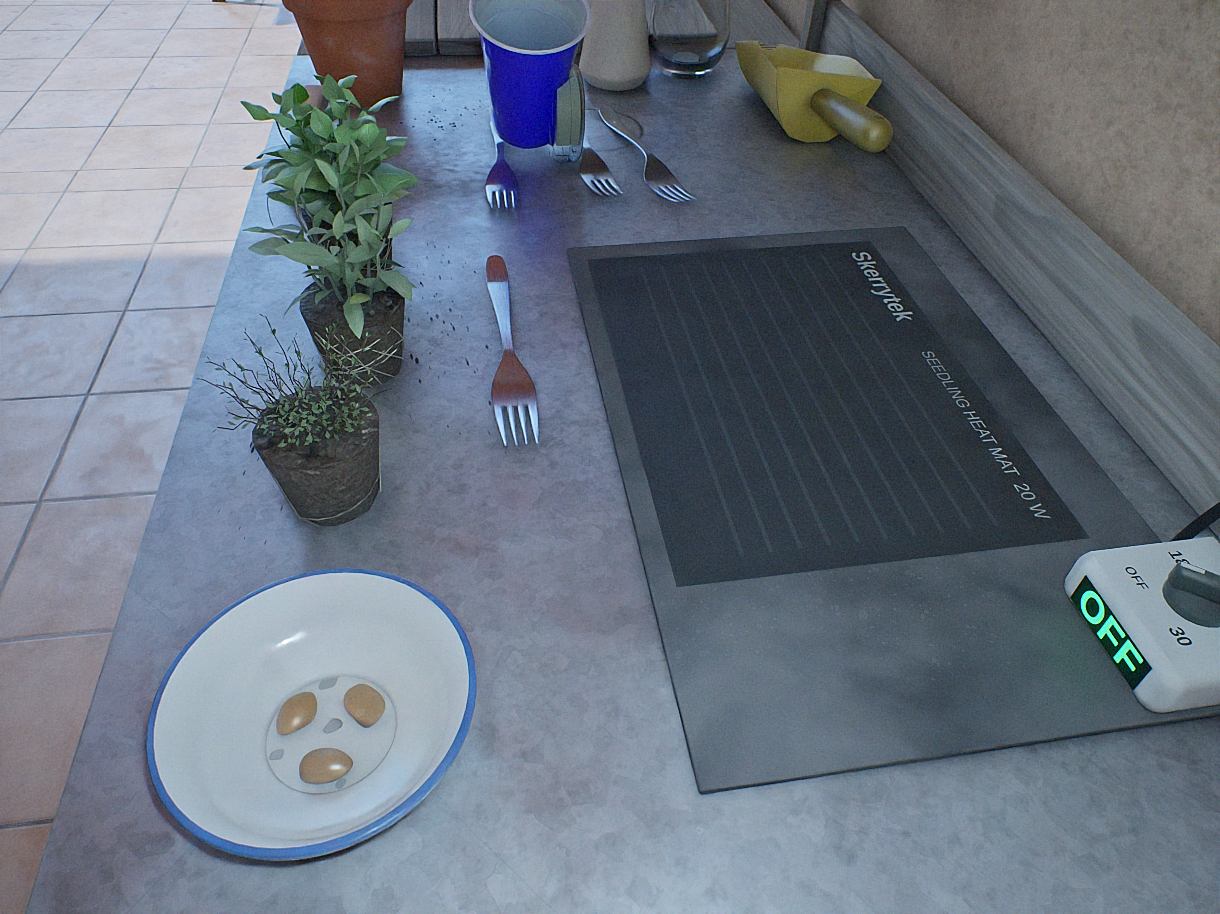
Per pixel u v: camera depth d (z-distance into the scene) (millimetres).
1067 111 589
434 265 615
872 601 406
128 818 326
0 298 2091
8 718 1304
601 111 812
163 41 3380
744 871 320
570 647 388
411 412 500
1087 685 376
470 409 503
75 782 335
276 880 312
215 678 348
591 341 550
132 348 1968
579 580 416
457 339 552
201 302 2109
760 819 335
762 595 407
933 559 425
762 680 374
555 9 694
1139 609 369
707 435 487
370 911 306
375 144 532
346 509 427
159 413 1812
